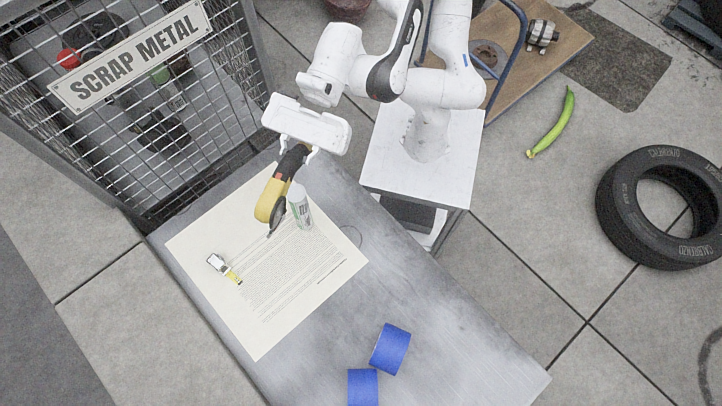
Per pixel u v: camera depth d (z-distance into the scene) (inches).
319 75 36.48
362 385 40.77
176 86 57.07
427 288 48.58
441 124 53.53
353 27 36.96
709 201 88.68
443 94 48.28
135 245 48.06
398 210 77.73
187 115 60.23
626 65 102.92
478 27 98.20
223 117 60.18
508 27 98.30
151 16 66.89
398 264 49.58
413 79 48.26
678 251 77.87
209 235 50.62
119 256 47.45
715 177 83.59
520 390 44.72
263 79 52.16
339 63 36.79
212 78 62.64
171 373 42.77
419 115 52.36
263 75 51.13
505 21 98.96
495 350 46.17
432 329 46.91
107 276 46.32
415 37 39.32
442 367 45.47
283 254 49.86
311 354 45.81
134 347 43.65
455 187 59.86
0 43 62.06
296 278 48.83
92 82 36.60
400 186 59.82
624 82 101.05
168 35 38.49
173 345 43.76
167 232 50.71
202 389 42.26
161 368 42.93
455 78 47.82
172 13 37.22
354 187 53.16
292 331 46.67
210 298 47.88
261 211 34.33
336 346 46.14
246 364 45.37
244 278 48.76
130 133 59.05
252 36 45.32
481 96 48.53
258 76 53.59
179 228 50.91
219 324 46.86
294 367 45.31
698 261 77.65
